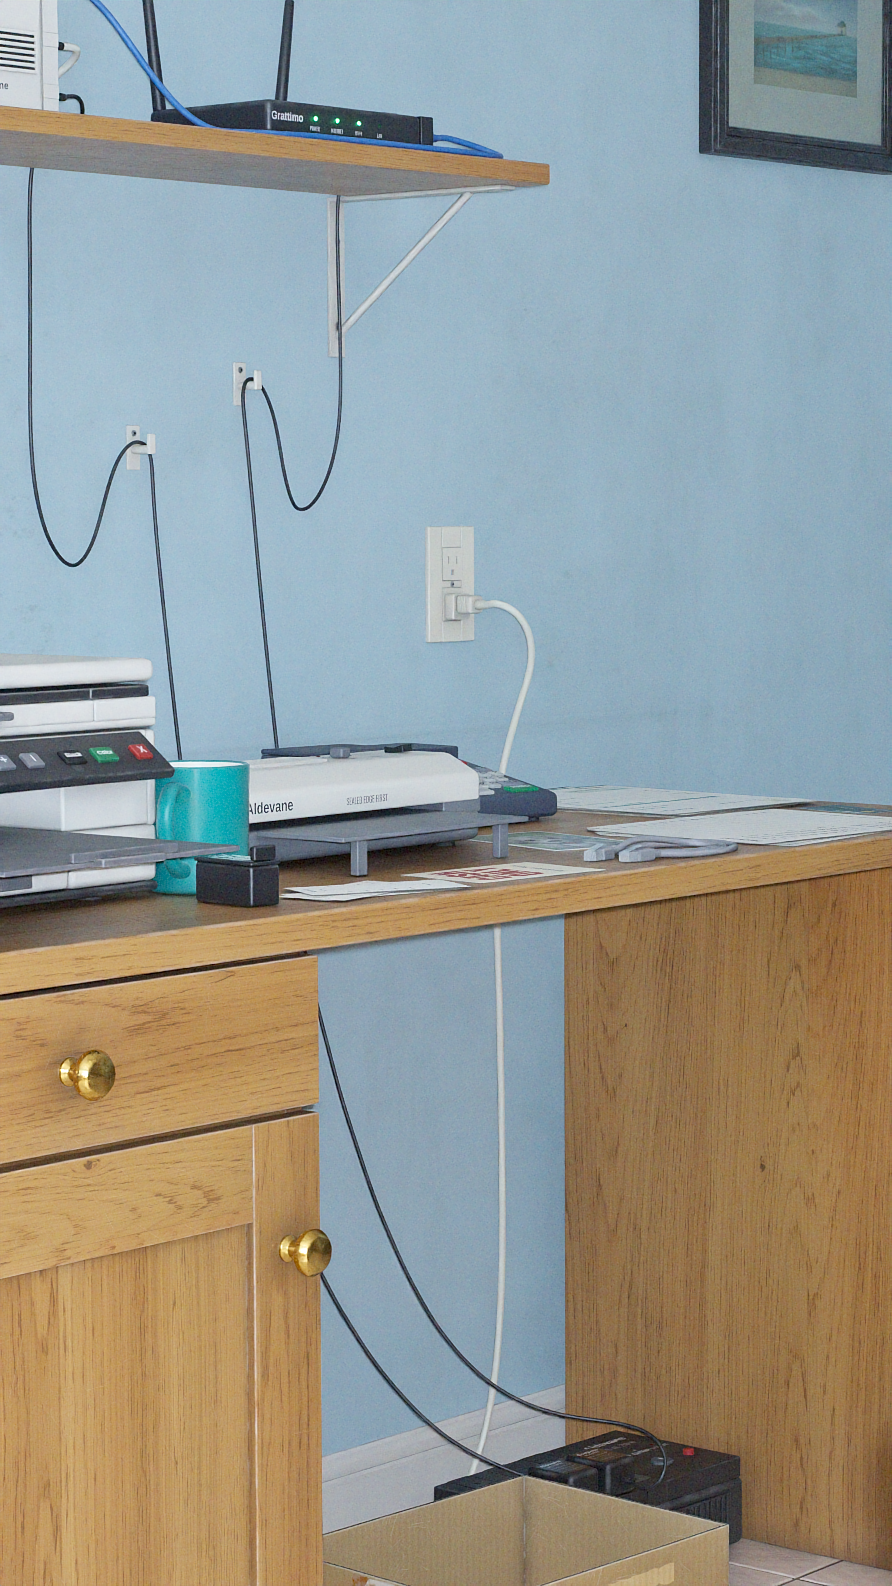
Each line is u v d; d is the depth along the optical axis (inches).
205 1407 100.93
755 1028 141.04
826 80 160.08
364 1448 141.47
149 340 129.91
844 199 162.69
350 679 138.99
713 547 156.41
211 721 133.28
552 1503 126.44
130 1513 98.87
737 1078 141.75
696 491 155.29
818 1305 139.95
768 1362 141.66
